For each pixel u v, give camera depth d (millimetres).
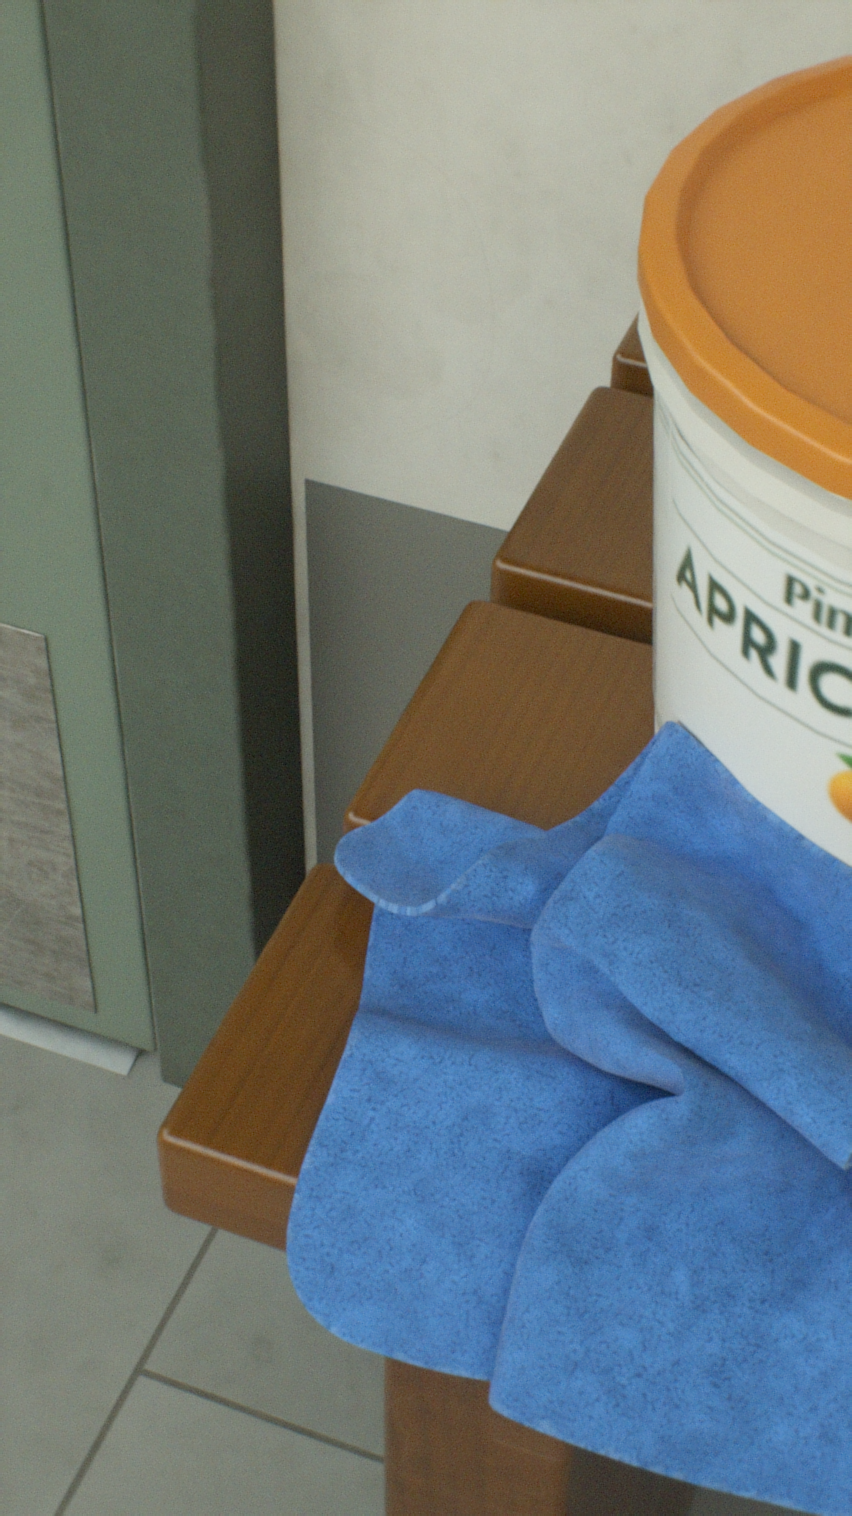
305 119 833
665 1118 489
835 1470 487
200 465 878
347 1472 1018
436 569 949
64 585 958
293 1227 517
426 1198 512
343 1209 514
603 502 682
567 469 692
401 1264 510
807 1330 490
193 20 753
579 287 836
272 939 567
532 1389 491
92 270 836
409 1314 510
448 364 880
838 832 535
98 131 795
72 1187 1117
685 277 496
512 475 903
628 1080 527
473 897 540
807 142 541
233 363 856
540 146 805
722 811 558
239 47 788
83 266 836
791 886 554
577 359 857
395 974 557
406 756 609
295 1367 1052
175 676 960
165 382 858
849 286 501
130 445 885
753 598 508
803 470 467
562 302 843
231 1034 546
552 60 782
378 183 839
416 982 555
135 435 881
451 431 900
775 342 487
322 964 561
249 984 557
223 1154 524
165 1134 528
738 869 558
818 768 525
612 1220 501
